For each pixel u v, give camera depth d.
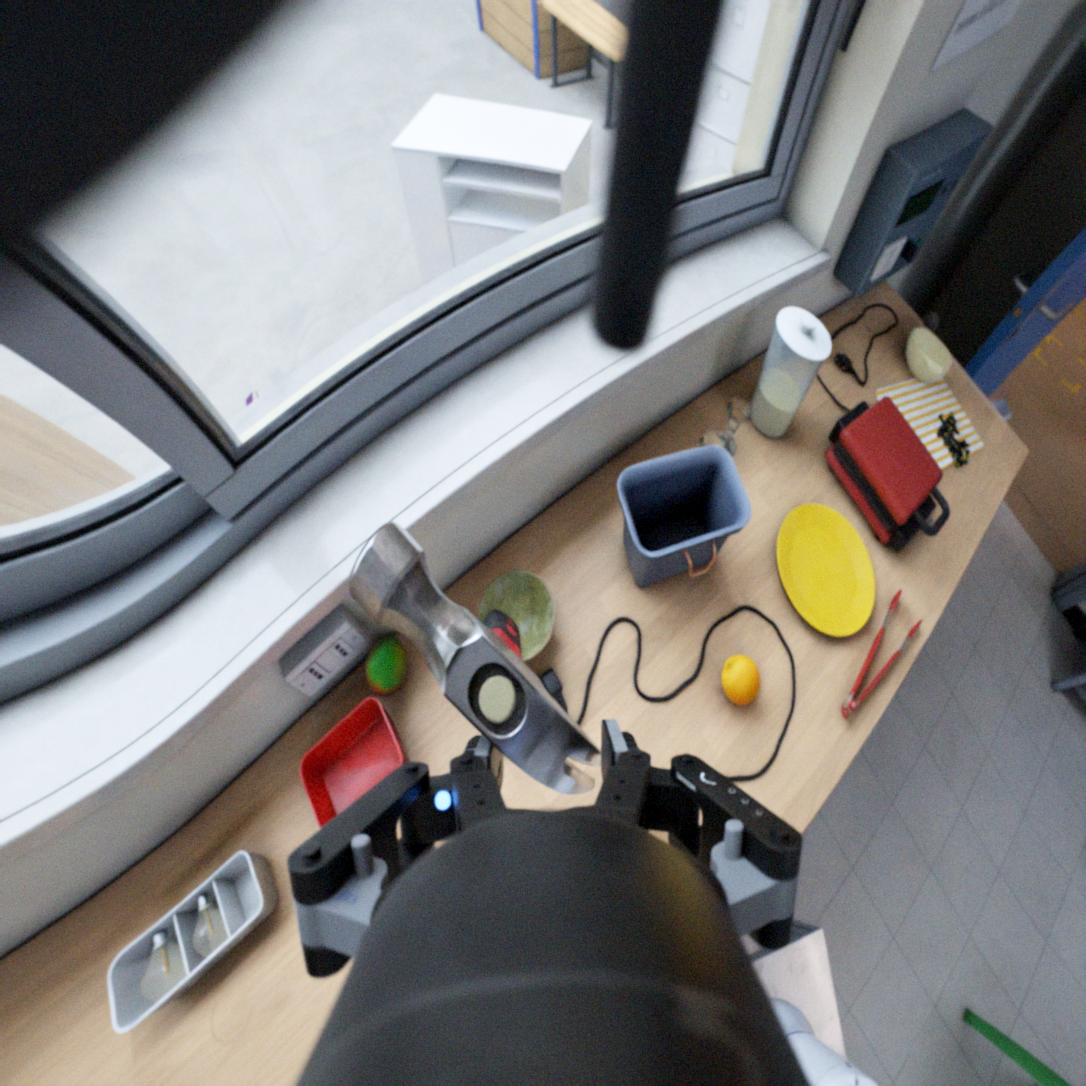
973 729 1.750
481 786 0.118
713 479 0.756
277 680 0.568
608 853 0.057
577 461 0.792
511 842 0.057
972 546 0.909
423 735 0.673
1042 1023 1.402
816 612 0.798
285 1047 0.513
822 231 0.823
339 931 0.086
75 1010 0.509
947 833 1.597
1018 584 2.040
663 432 0.893
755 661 0.764
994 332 1.151
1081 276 1.152
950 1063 1.333
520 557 0.779
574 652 0.738
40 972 0.519
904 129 0.730
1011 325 1.105
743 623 0.783
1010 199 1.556
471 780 0.121
